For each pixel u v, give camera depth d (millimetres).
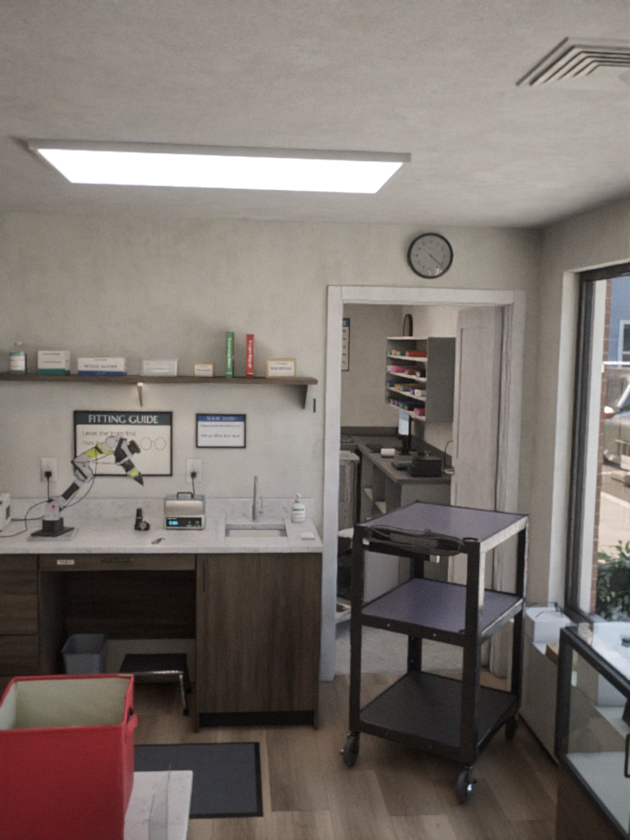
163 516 4039
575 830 2561
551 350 4226
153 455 4288
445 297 4345
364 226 4290
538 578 4373
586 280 4025
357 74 1893
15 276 4162
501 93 2017
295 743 3784
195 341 4270
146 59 1818
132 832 1811
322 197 3539
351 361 8094
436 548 3342
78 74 1932
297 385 4325
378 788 3417
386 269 4321
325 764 3602
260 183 3104
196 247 4226
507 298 4374
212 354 4284
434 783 3464
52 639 4014
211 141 2567
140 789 1984
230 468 4336
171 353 4265
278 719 3958
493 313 4556
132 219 4185
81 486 4277
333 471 4380
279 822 3164
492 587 5153
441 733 3493
